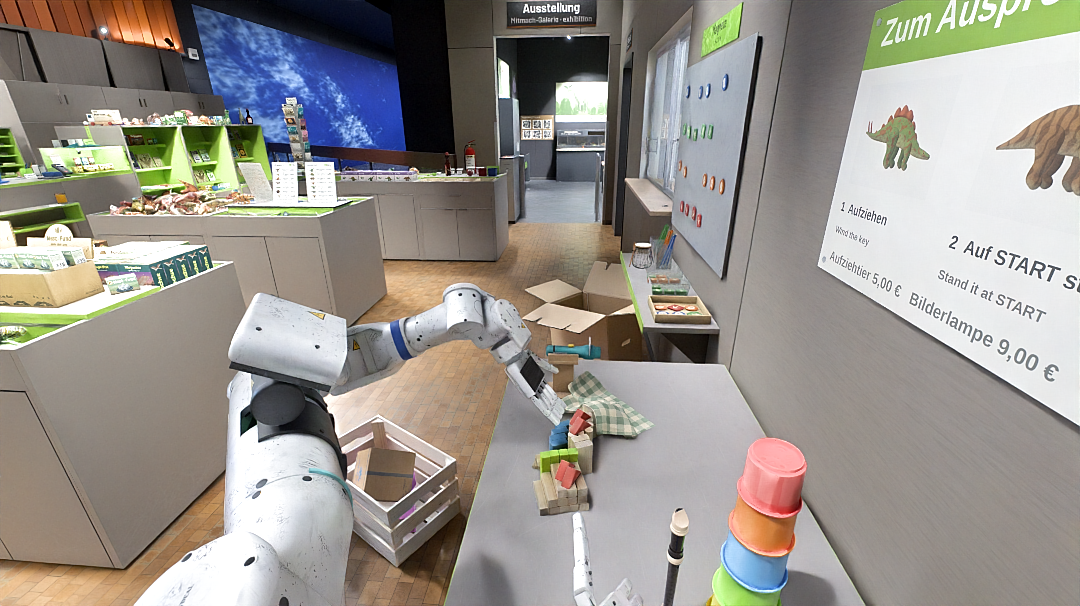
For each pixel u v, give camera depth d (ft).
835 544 2.877
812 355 3.219
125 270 5.669
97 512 4.991
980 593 1.847
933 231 2.117
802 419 3.337
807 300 3.308
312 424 1.576
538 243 19.768
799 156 3.481
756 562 2.033
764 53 4.199
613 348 8.114
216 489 6.548
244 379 1.850
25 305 5.031
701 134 6.053
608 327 7.921
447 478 5.737
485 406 8.429
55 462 4.730
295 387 1.463
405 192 16.405
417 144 41.574
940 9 2.103
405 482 5.755
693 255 6.620
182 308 6.017
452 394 8.810
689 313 5.635
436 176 17.202
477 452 7.252
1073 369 1.503
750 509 1.980
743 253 4.616
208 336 6.457
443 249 17.095
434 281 15.119
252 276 10.860
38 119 20.792
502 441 3.759
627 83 18.520
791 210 3.592
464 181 16.117
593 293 9.322
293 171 11.223
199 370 6.315
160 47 30.115
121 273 5.690
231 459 1.470
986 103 1.852
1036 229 1.637
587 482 3.324
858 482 2.662
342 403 8.551
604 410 3.717
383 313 12.599
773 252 3.906
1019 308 1.694
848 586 2.562
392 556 5.312
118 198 18.427
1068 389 1.517
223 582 0.968
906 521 2.270
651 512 3.063
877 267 2.509
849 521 2.738
